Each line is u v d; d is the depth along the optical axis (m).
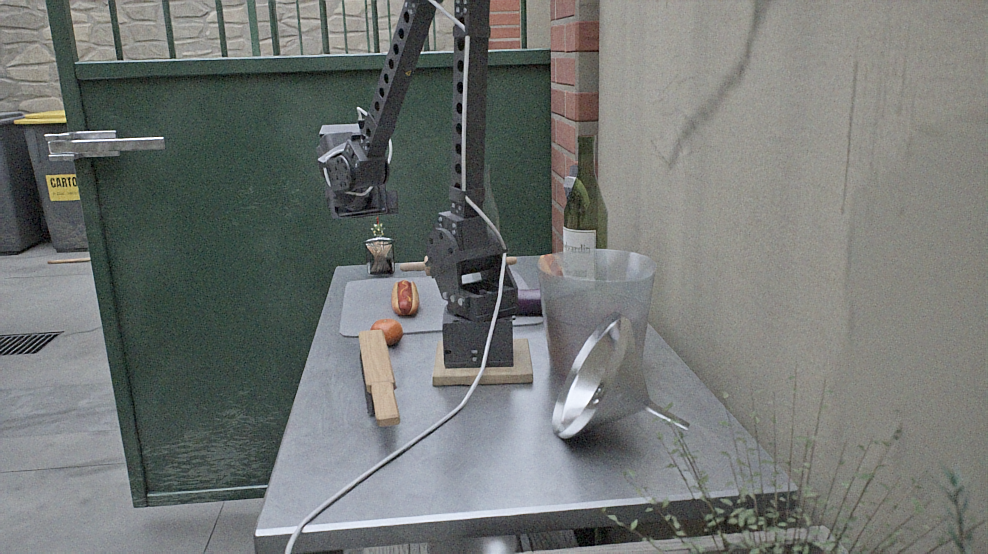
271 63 1.897
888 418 0.705
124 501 2.325
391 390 0.963
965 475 0.608
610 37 1.570
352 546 0.777
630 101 1.456
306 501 0.812
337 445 0.927
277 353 2.115
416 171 2.022
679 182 1.216
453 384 1.082
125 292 2.027
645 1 1.334
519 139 2.027
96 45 5.598
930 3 0.618
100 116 1.906
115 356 2.052
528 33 14.478
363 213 1.477
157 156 1.945
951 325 0.615
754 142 0.945
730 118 1.011
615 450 0.897
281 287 2.067
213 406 2.136
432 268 1.127
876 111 0.697
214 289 2.050
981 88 0.568
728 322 1.055
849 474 0.775
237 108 1.934
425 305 1.418
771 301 0.924
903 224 0.667
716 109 1.055
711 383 1.130
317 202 2.017
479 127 1.057
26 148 5.488
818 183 0.802
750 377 0.995
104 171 1.941
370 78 1.948
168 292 2.039
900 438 0.689
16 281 4.720
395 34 1.142
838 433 0.791
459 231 1.080
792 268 0.868
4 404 3.013
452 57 1.937
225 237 2.016
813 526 0.854
